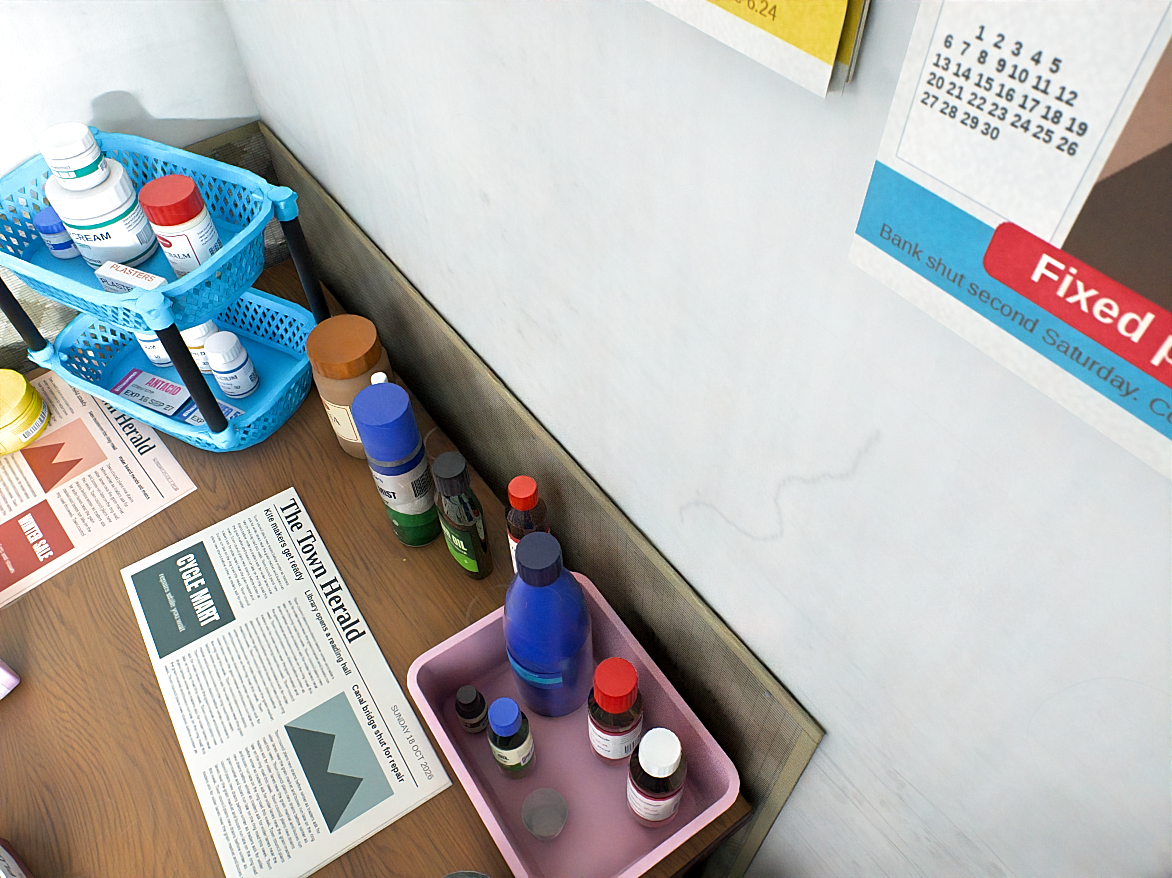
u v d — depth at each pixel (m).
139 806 0.717
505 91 0.502
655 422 0.551
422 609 0.826
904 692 0.457
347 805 0.710
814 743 0.569
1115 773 0.350
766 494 0.478
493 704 0.641
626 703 0.625
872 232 0.286
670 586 0.654
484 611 0.823
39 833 0.705
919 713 0.455
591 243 0.505
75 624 0.827
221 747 0.744
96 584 0.855
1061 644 0.340
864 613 0.452
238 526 0.891
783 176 0.343
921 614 0.410
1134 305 0.223
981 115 0.234
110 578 0.859
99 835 0.703
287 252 1.206
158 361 1.029
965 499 0.346
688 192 0.401
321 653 0.797
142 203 0.786
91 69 0.919
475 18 0.489
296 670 0.787
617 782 0.715
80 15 0.881
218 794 0.718
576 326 0.580
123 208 0.833
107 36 0.908
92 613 0.834
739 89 0.339
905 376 0.340
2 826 0.709
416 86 0.608
